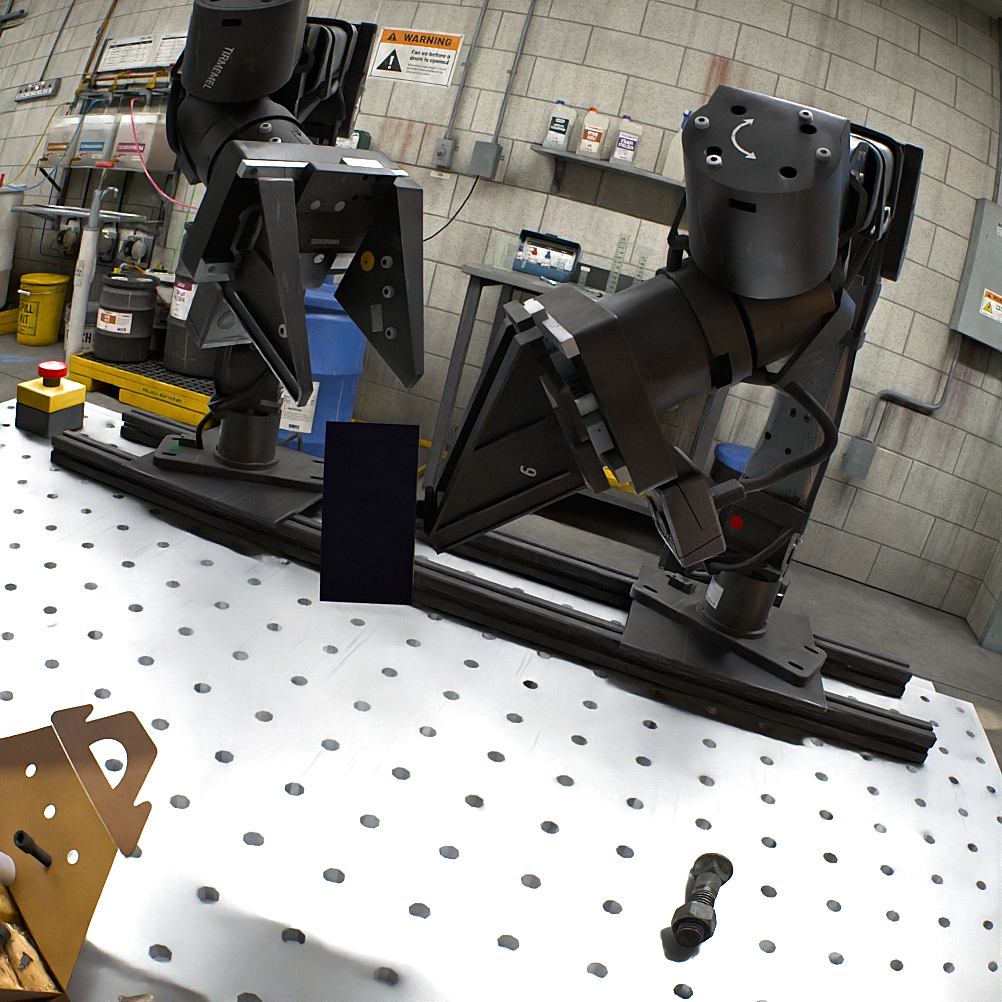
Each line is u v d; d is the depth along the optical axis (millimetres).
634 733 601
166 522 725
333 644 614
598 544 3026
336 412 2419
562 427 343
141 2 3260
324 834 427
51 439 768
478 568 808
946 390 2988
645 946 399
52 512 678
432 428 3639
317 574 712
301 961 338
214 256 351
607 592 801
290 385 346
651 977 377
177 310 3169
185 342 3200
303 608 652
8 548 597
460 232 3333
